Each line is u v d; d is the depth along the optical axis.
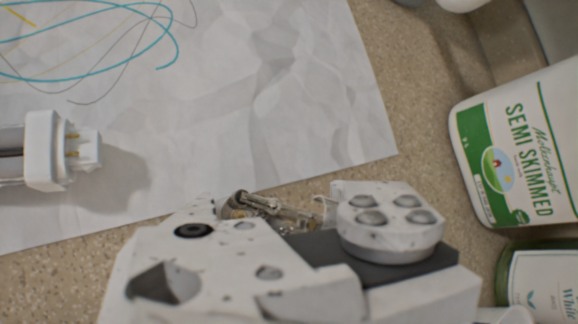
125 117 0.170
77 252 0.149
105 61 0.169
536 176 0.202
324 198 0.106
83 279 0.148
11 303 0.129
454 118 0.260
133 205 0.165
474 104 0.243
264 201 0.123
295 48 0.221
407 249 0.058
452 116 0.263
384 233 0.058
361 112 0.234
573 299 0.196
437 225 0.060
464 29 0.318
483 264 0.267
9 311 0.128
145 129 0.174
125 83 0.172
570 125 0.169
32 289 0.135
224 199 0.130
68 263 0.146
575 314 0.196
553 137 0.181
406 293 0.053
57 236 0.145
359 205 0.071
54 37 0.157
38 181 0.119
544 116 0.183
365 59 0.244
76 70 0.161
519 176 0.215
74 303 0.143
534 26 0.280
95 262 0.152
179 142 0.180
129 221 0.163
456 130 0.258
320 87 0.223
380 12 0.264
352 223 0.062
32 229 0.140
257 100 0.203
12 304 0.129
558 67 0.175
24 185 0.141
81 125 0.159
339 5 0.245
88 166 0.139
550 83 0.176
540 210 0.207
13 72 0.145
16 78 0.145
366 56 0.245
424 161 0.253
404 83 0.258
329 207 0.104
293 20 0.224
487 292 0.266
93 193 0.157
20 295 0.132
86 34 0.165
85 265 0.150
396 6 0.275
